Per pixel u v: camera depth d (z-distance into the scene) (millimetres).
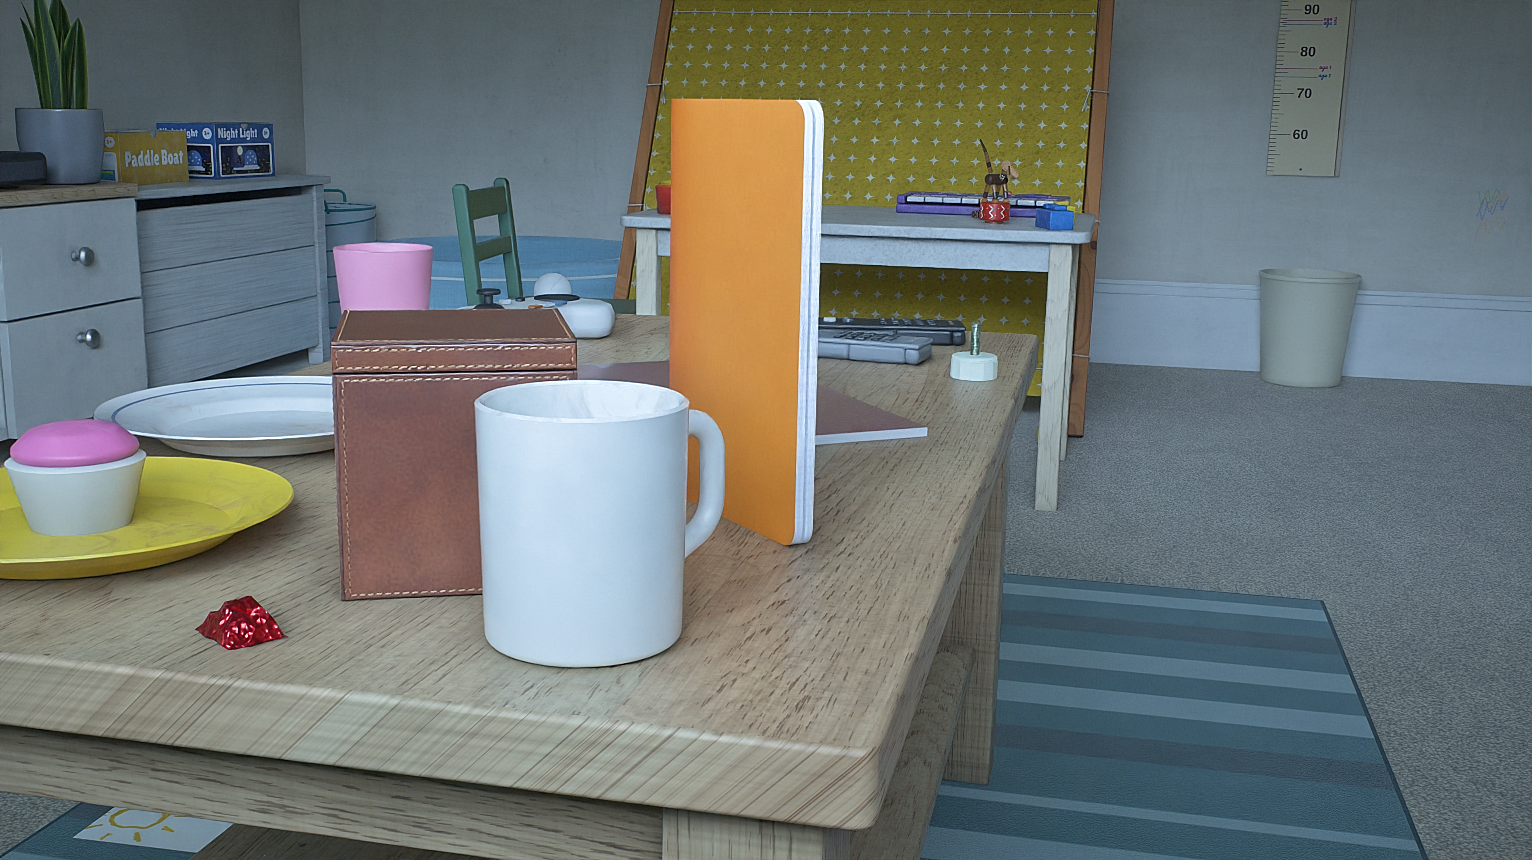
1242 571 2205
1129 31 3856
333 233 4029
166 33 3766
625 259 3383
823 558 717
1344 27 3727
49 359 2689
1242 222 3886
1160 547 2319
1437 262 3799
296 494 815
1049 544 2324
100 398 2832
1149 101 3879
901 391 1146
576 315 1358
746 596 660
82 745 625
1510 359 3789
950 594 724
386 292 1100
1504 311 3770
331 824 605
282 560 698
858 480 869
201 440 853
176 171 3309
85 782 629
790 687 557
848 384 1171
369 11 4312
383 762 547
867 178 3336
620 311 2811
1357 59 3748
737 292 751
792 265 707
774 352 727
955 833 1376
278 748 556
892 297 3240
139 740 570
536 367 639
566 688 552
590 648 567
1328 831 1394
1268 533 2408
